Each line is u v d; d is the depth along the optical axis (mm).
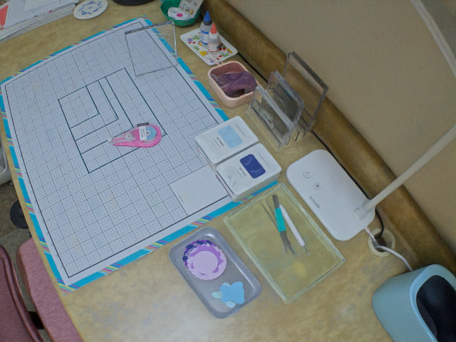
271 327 535
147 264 579
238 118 665
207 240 599
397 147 543
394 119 517
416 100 452
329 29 540
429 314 534
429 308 527
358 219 603
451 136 345
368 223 614
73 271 558
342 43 532
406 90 461
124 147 676
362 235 615
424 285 510
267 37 724
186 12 853
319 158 673
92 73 764
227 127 655
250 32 736
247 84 702
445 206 491
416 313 414
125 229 600
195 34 831
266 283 572
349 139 627
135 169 655
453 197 465
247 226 619
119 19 867
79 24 860
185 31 843
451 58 278
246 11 735
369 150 602
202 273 556
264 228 618
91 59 786
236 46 820
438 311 503
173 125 702
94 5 891
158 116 711
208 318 540
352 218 617
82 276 555
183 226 608
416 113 465
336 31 527
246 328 534
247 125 716
